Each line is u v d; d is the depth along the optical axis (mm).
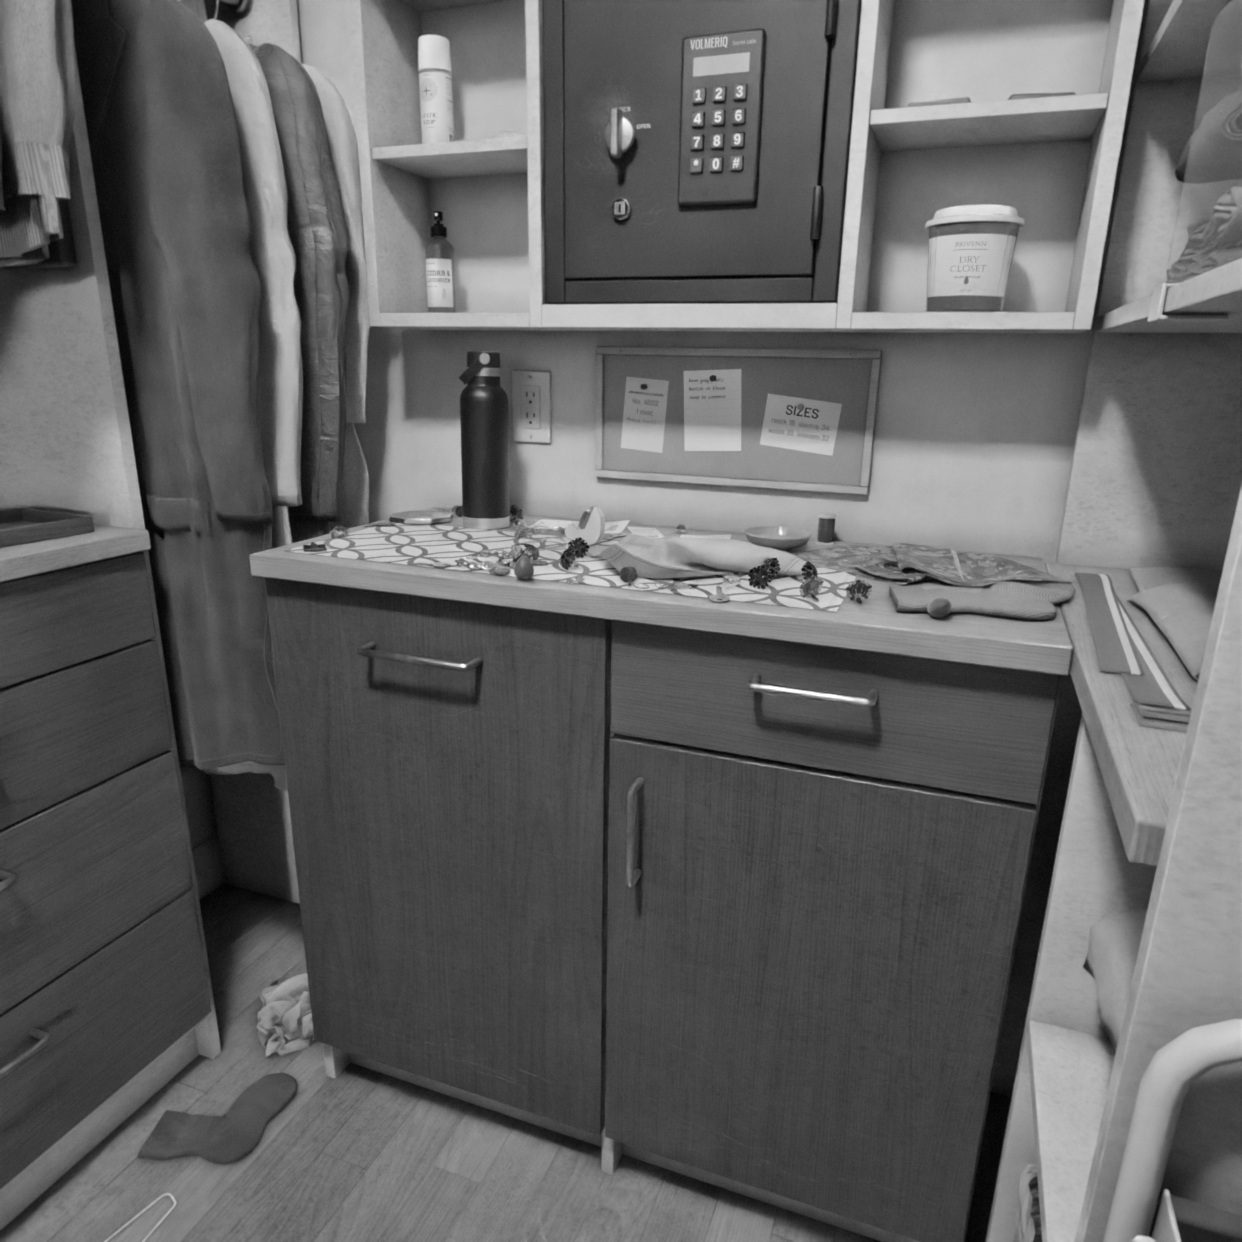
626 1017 1192
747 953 1096
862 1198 1135
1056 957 915
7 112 934
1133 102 1052
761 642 981
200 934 1450
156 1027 1362
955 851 966
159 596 1338
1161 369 1114
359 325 1394
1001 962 982
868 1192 1129
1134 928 769
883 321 1099
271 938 1827
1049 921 908
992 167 1146
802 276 1180
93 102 1122
